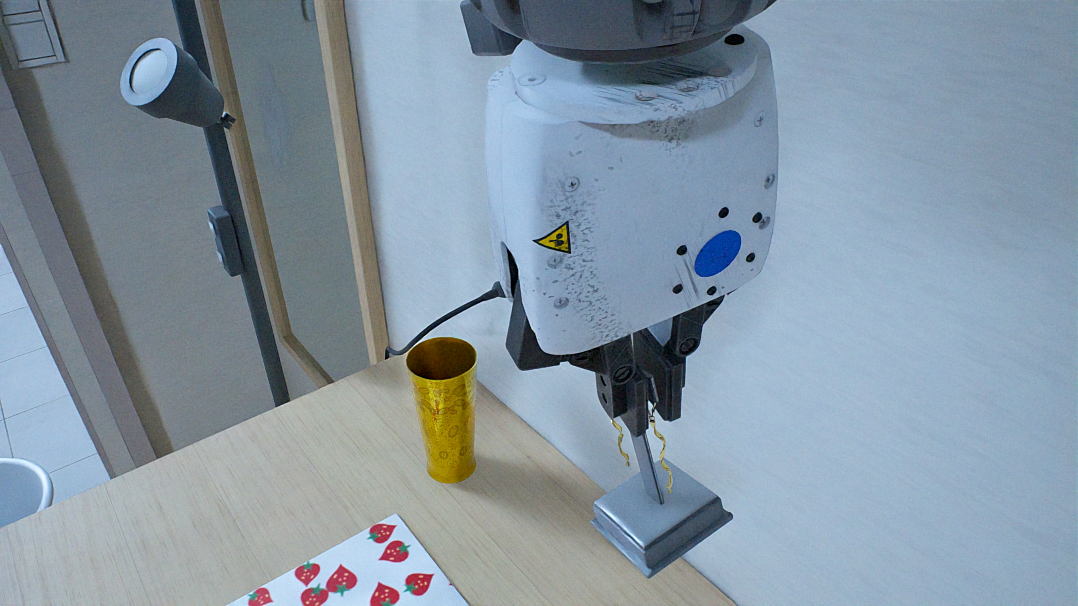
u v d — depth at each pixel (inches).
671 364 11.71
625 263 9.26
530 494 27.15
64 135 46.82
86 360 54.35
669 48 7.23
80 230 50.06
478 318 30.86
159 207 52.97
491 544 25.21
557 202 8.33
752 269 10.66
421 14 25.96
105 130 48.31
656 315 10.35
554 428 28.95
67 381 54.00
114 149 49.21
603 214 8.60
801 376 17.88
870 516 17.64
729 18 6.72
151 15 47.03
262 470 28.09
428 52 26.49
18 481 54.45
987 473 14.73
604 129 7.87
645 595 23.48
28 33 42.65
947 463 15.42
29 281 49.29
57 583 23.57
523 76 8.28
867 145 14.38
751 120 8.72
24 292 49.31
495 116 8.44
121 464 60.08
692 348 11.79
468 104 25.59
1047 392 13.19
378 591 23.37
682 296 10.28
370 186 35.12
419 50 26.95
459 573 24.19
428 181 30.09
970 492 15.20
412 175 31.07
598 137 7.91
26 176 44.22
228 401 64.30
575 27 6.54
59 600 23.03
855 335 16.20
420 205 31.48
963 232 13.45
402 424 30.37
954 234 13.60
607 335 10.19
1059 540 13.94
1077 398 12.78
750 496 20.97
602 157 8.09
